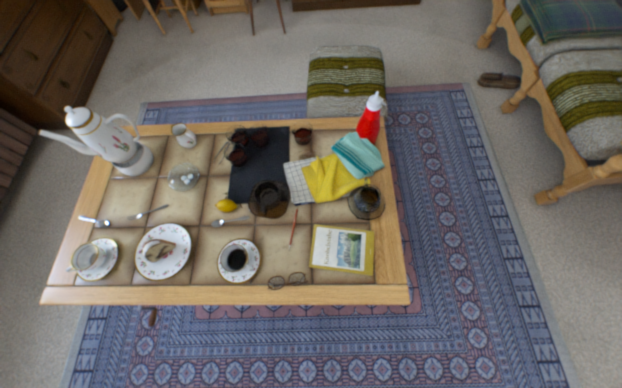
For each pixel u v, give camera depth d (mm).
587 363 1151
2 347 1311
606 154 1137
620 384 1115
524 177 1517
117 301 825
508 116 1691
